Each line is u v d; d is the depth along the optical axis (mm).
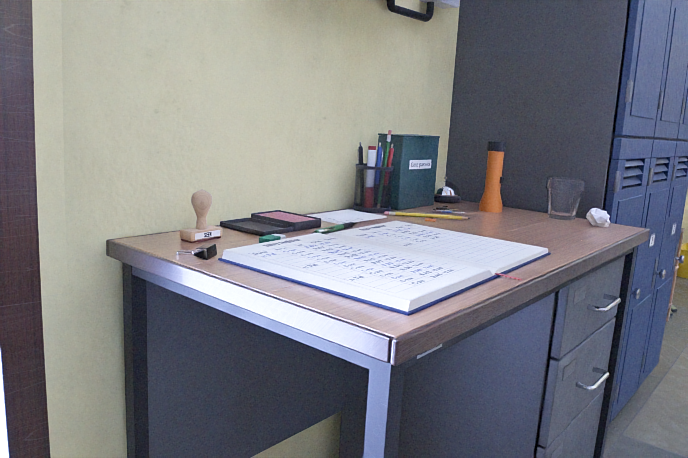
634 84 1338
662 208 1777
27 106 768
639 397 2156
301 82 1154
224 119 1026
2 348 793
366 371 1287
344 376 1327
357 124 1306
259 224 1036
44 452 862
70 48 803
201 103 984
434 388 1176
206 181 1019
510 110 1488
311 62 1166
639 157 1479
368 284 664
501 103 1502
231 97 1030
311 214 1188
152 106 915
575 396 1130
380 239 932
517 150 1488
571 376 1086
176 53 932
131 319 879
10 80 746
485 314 675
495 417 1094
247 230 970
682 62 1687
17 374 814
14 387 813
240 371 1077
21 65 753
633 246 1167
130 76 879
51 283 837
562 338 1007
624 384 1771
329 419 1405
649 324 1929
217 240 905
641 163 1519
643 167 1533
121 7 849
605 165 1353
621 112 1324
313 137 1205
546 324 1012
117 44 855
